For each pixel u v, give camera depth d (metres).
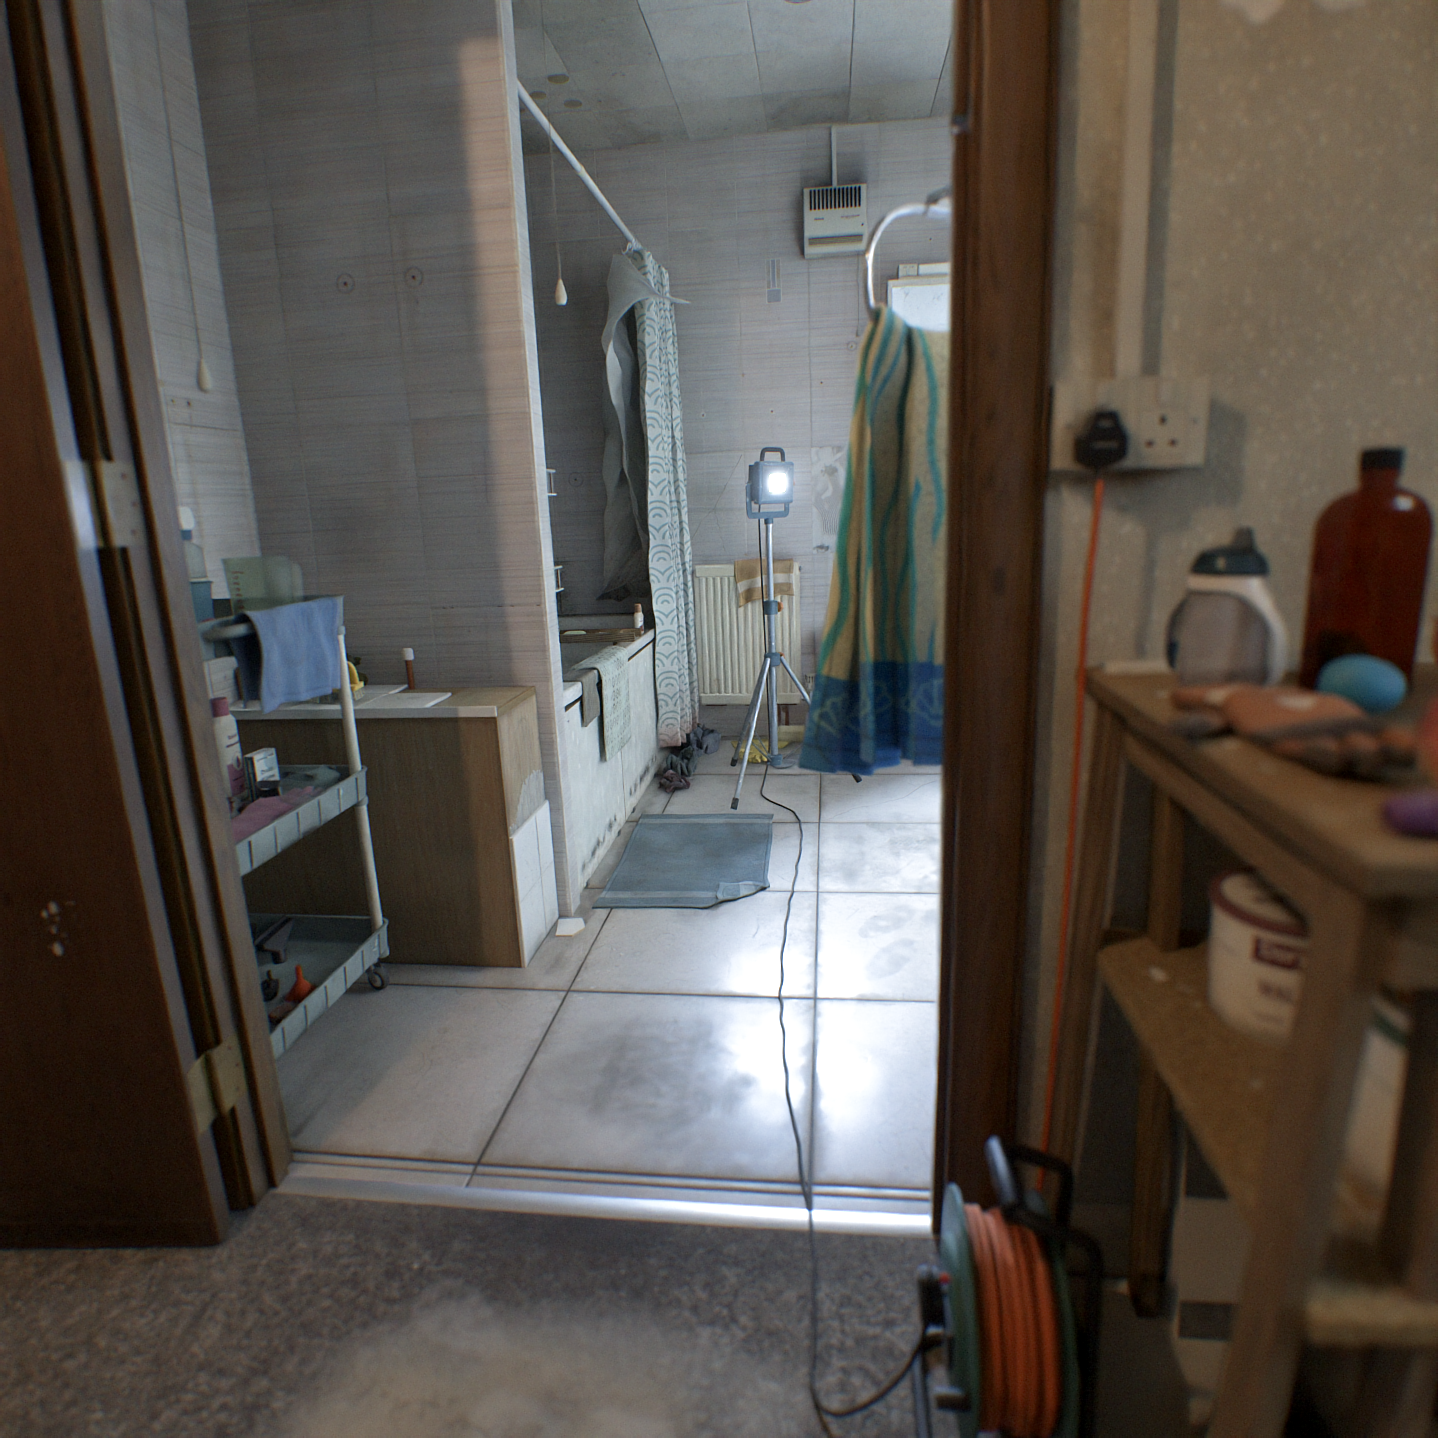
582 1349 1.065
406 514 2.046
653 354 3.199
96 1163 1.198
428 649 2.116
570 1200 1.300
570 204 3.490
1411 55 0.804
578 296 3.569
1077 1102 1.010
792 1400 0.992
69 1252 1.229
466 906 1.970
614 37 2.610
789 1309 1.109
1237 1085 0.732
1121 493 0.929
